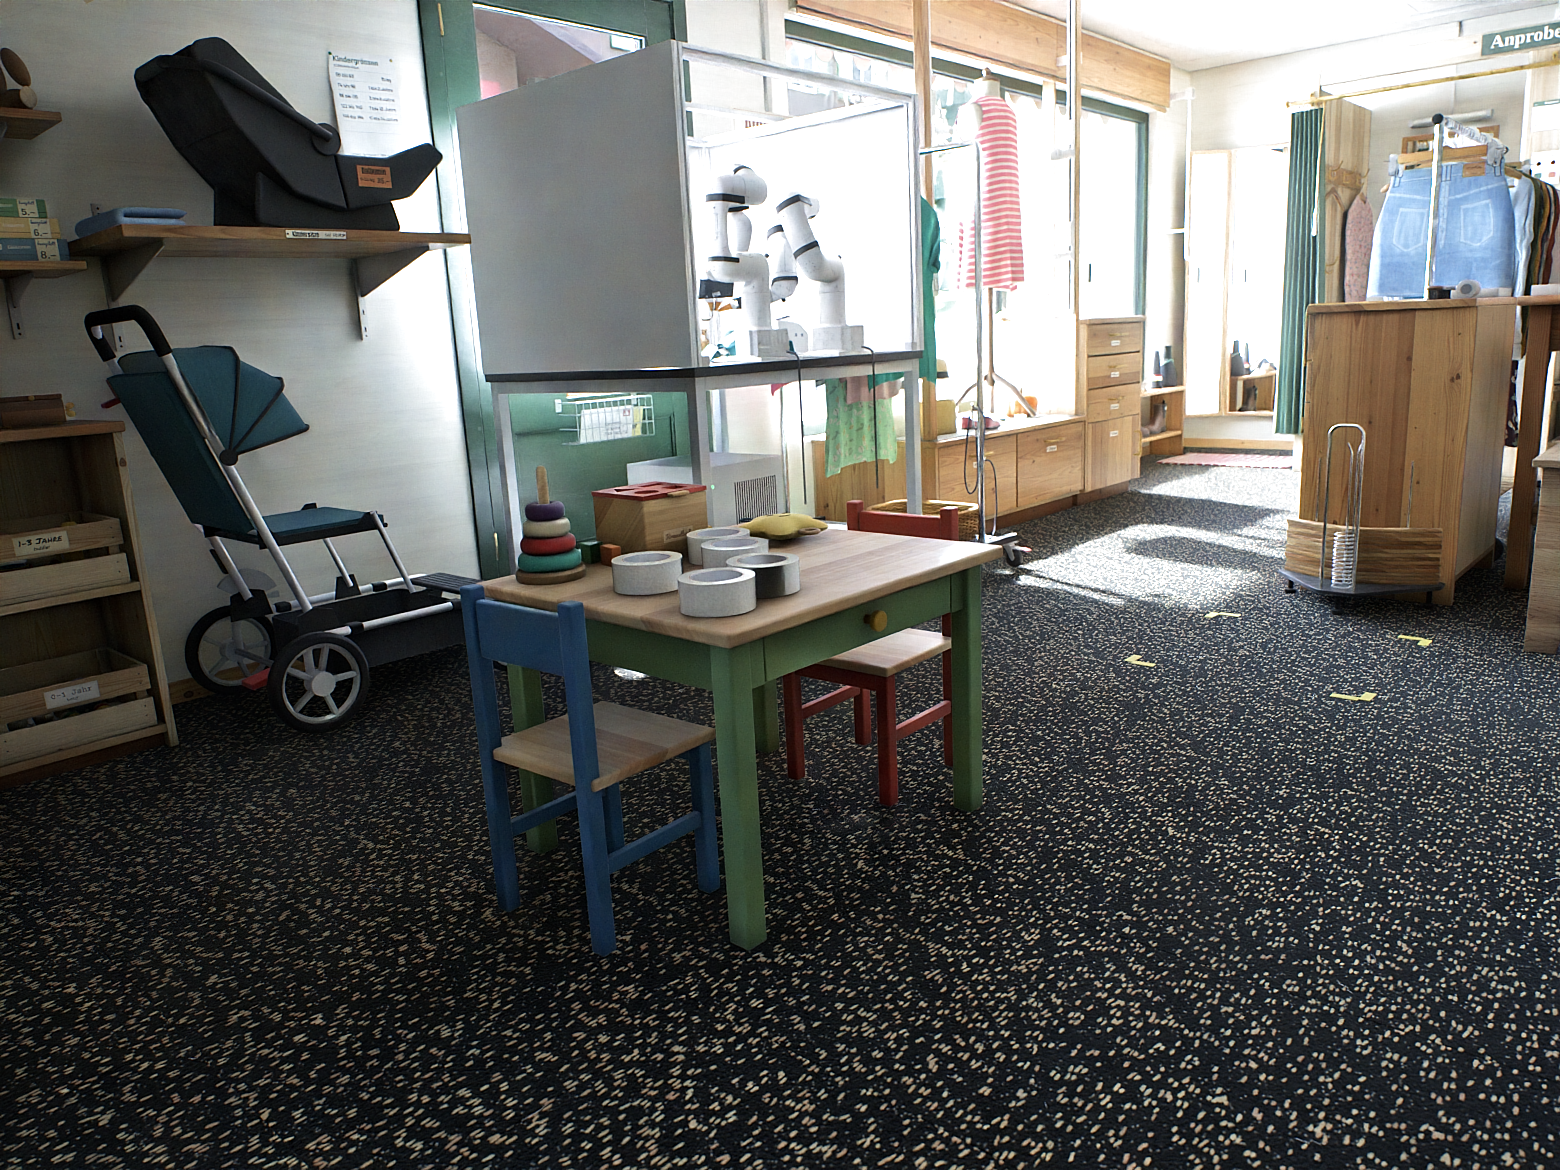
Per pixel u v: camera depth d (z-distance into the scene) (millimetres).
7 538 2344
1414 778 2095
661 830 1713
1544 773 2083
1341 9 5778
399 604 3282
